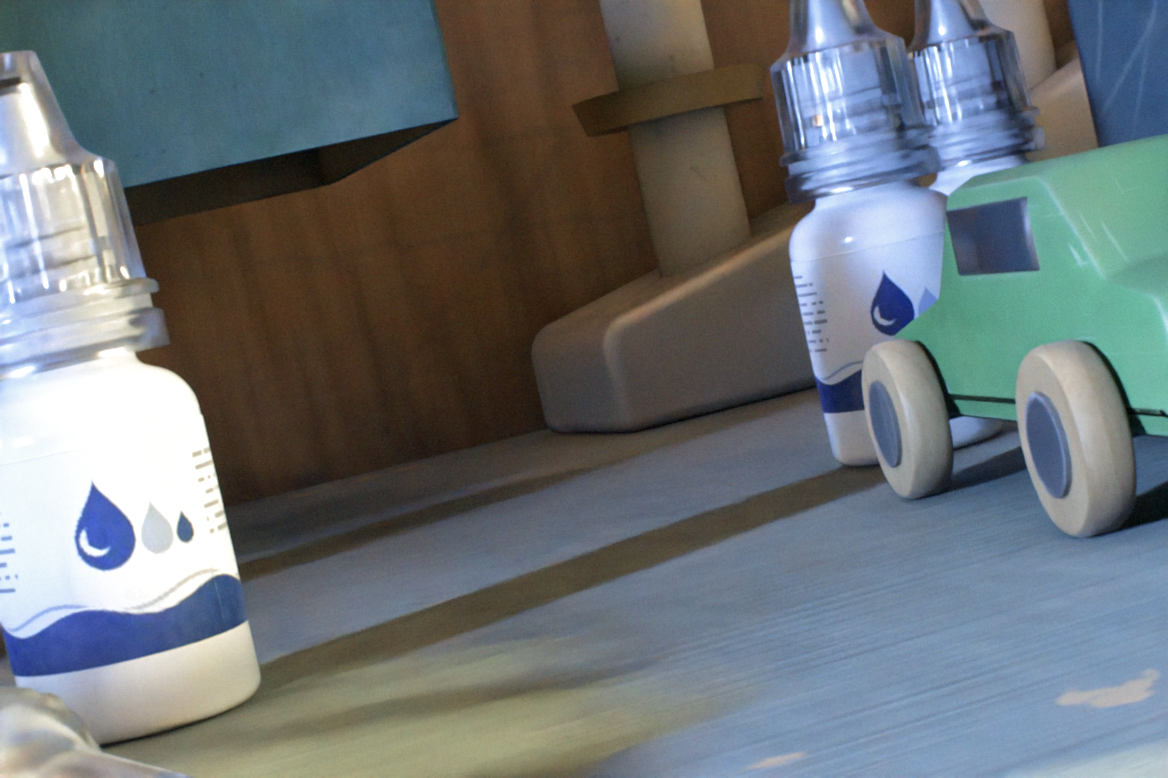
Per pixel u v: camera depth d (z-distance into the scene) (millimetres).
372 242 553
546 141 566
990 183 261
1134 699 165
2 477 242
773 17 584
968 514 272
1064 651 187
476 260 560
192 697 243
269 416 545
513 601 285
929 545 256
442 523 395
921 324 295
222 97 379
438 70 387
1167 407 223
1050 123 519
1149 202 239
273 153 380
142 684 241
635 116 505
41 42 372
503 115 563
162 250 539
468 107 561
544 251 565
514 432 562
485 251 561
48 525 241
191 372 540
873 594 233
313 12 382
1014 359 262
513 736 203
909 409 286
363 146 458
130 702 241
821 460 363
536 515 375
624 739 191
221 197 505
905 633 209
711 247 512
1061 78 525
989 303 266
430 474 502
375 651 269
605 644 239
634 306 494
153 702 242
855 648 208
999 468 306
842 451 342
